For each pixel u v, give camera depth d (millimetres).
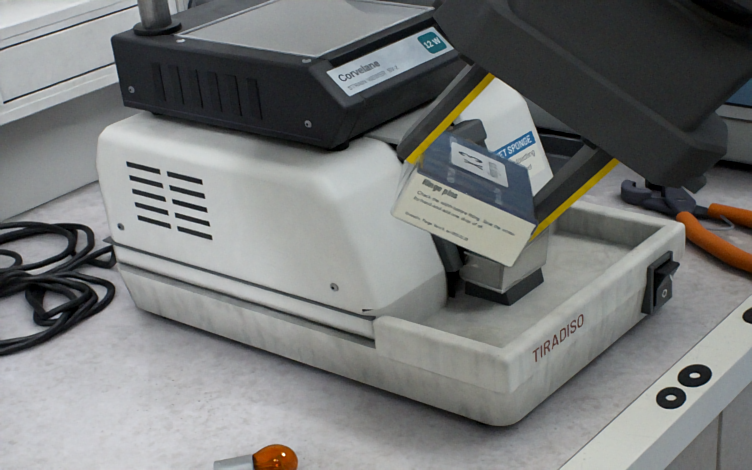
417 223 493
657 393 770
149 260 863
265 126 775
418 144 517
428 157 519
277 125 768
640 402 764
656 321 849
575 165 514
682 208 977
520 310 792
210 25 833
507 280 788
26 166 1088
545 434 741
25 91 1000
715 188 1035
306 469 728
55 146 1106
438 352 729
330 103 733
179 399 806
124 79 836
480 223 492
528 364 720
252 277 804
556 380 760
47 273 971
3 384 839
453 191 489
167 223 832
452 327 779
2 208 1079
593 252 856
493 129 837
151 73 817
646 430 737
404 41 783
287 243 769
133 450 758
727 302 865
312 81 734
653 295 820
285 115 760
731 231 962
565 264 843
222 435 766
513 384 712
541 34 467
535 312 788
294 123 758
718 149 485
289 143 783
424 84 791
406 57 776
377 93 749
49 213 1092
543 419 755
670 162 479
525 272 804
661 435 733
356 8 845
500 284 786
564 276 828
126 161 828
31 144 1086
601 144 482
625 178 1067
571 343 754
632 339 831
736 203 1007
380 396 791
